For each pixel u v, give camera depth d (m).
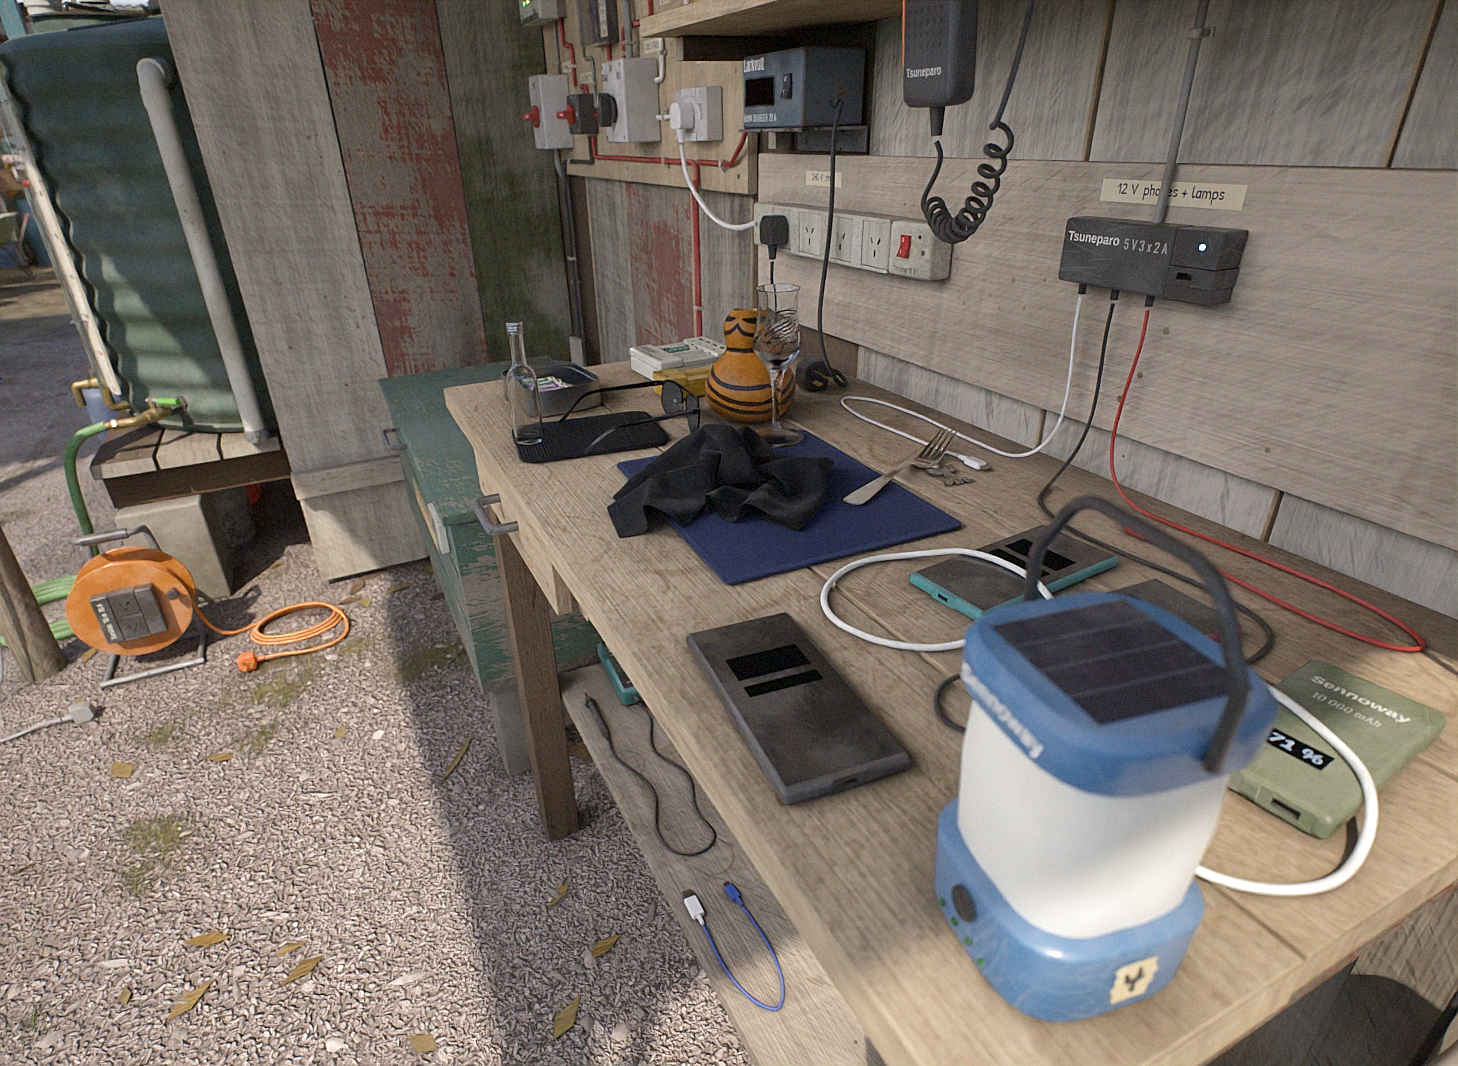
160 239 2.075
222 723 1.901
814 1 0.820
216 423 2.321
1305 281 0.619
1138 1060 0.322
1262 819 0.430
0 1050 1.226
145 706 1.967
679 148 1.511
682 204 1.609
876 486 0.808
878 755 0.465
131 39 1.880
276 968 1.335
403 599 2.387
